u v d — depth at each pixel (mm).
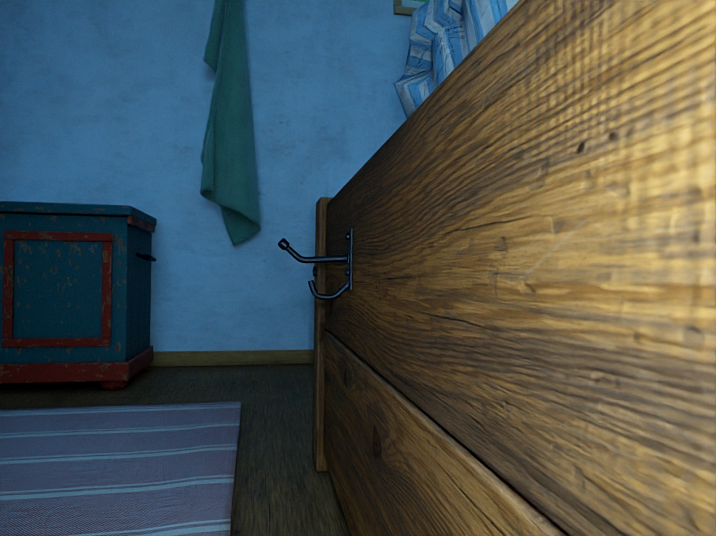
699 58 133
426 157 355
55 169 1852
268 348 1987
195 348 1938
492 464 248
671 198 142
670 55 143
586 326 178
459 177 295
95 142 1876
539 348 208
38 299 1470
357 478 588
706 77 131
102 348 1501
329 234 863
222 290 1956
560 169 195
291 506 776
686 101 137
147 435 1085
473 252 274
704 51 132
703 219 131
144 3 1908
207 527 688
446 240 314
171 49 1924
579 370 182
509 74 237
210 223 1949
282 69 1999
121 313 1511
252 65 1978
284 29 2000
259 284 1981
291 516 744
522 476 220
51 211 1458
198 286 1940
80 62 1868
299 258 631
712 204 129
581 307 181
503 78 242
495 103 250
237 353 1954
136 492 804
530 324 215
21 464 914
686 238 137
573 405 185
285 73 2001
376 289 504
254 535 689
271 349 1989
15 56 1829
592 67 177
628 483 157
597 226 173
